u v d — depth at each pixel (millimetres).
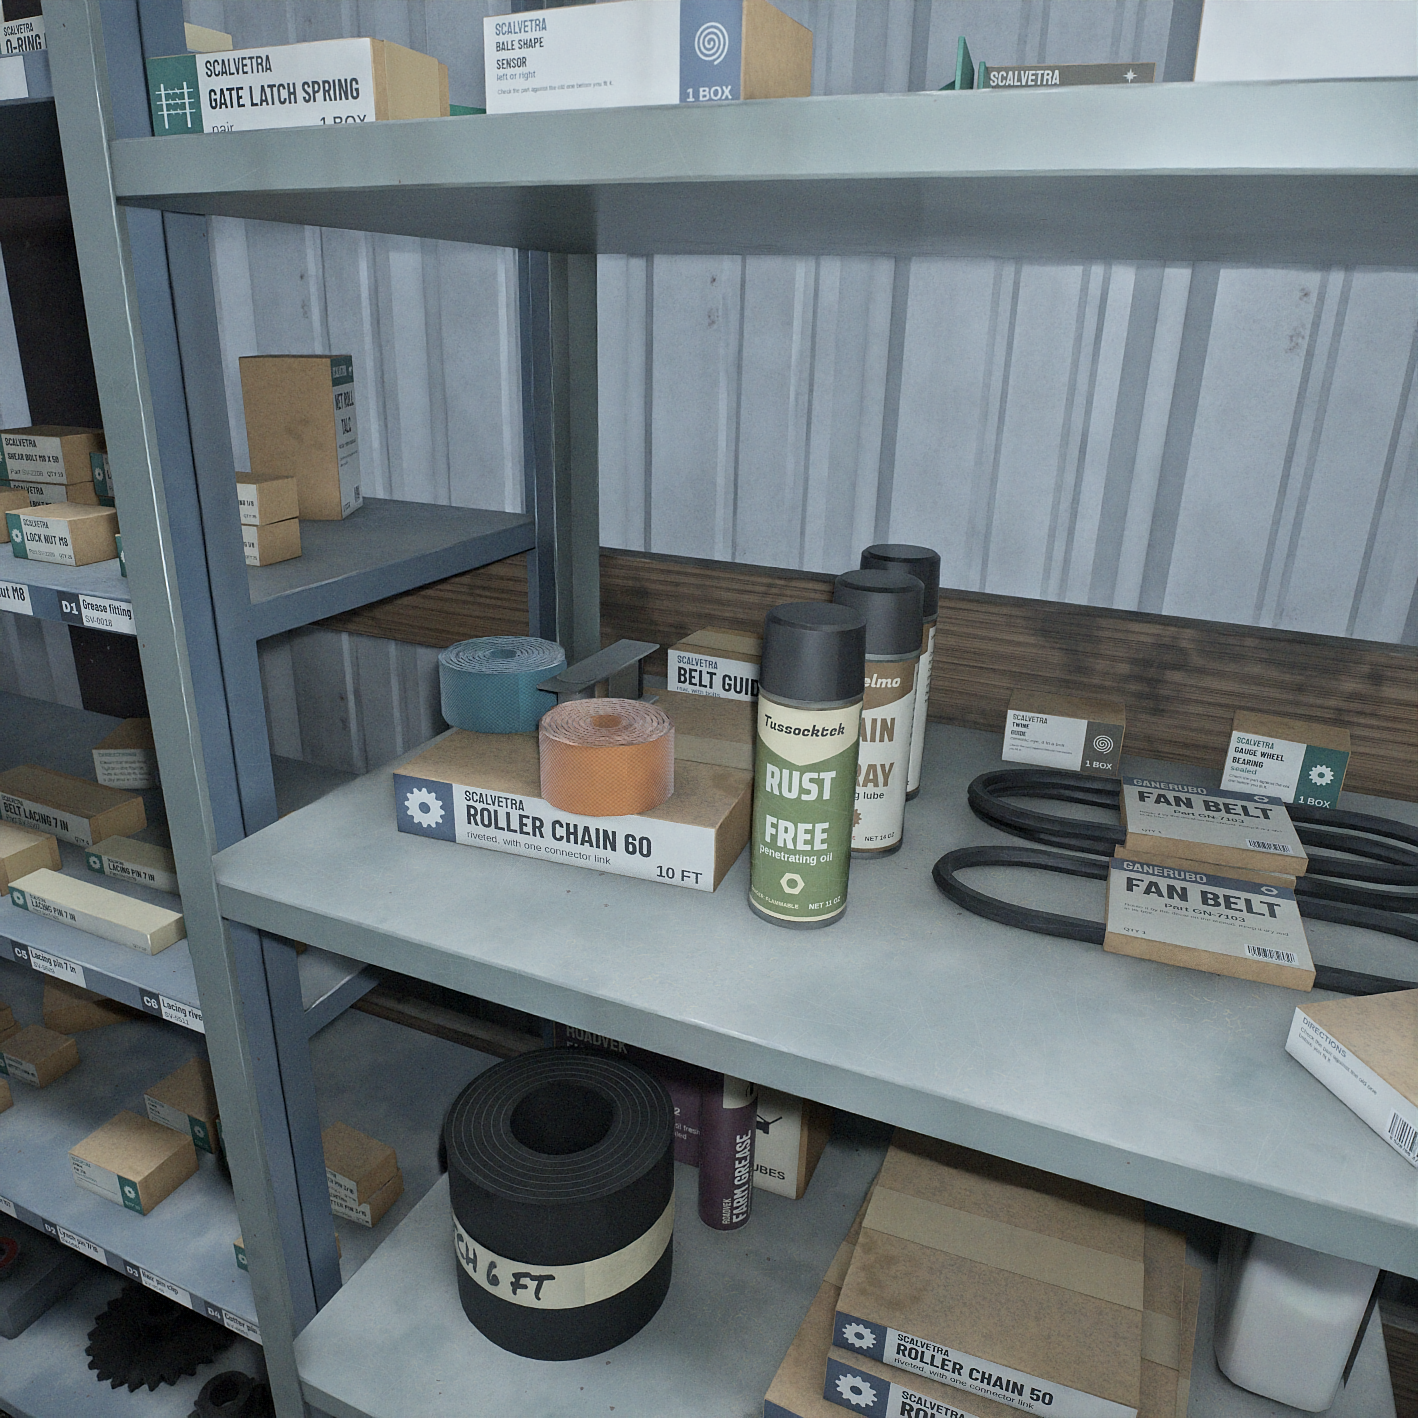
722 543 1325
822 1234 1052
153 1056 1420
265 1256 844
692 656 1007
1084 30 1001
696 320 1243
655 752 718
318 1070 1406
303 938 703
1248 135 366
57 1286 1527
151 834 1206
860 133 415
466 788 761
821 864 670
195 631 764
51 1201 1182
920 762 871
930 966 649
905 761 763
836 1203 1090
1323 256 728
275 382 1042
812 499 1256
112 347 603
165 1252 1124
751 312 1215
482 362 1373
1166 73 989
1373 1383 907
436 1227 1046
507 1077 993
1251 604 1102
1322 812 808
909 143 410
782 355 1216
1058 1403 752
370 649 1602
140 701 1548
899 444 1195
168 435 715
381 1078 1396
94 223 580
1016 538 1177
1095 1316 798
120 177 567
